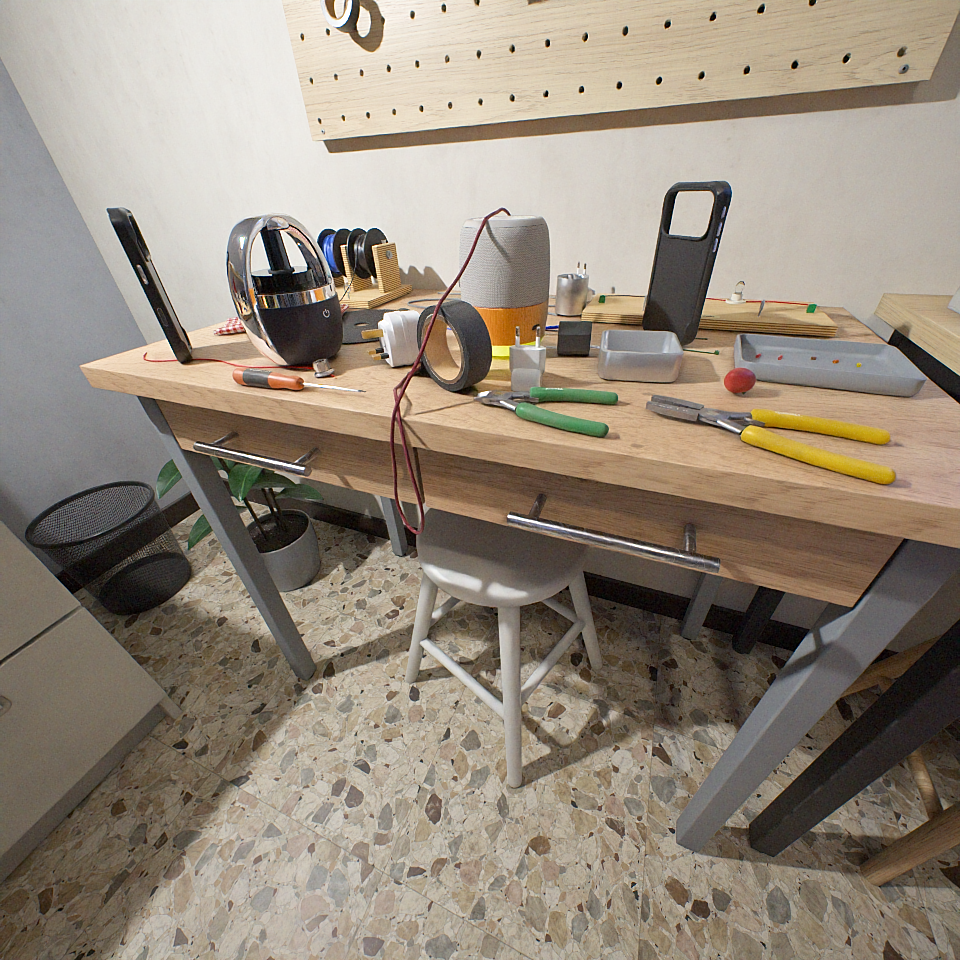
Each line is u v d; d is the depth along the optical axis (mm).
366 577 1208
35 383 1048
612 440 312
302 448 480
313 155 766
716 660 962
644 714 870
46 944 629
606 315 566
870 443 296
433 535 689
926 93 472
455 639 1031
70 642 672
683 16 491
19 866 705
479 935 621
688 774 779
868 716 466
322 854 703
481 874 676
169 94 804
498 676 949
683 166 584
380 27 604
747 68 512
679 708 877
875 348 416
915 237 538
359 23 611
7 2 824
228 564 1272
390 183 743
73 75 858
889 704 438
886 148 506
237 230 394
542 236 409
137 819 753
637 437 315
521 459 333
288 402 399
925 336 469
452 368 412
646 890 654
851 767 487
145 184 941
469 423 343
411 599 1137
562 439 316
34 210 990
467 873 677
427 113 641
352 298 707
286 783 791
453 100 620
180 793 783
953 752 793
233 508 681
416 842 712
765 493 273
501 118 610
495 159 663
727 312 546
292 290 418
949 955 589
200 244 977
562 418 322
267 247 422
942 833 571
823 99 503
